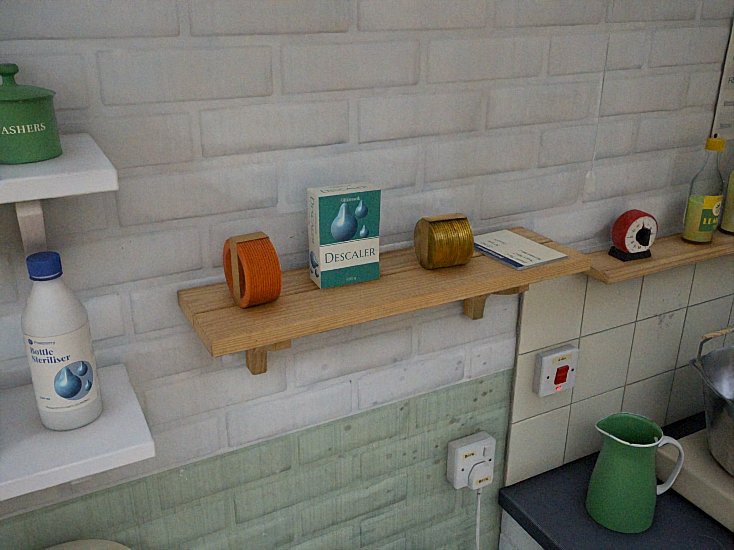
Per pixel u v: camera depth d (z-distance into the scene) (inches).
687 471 52.35
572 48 43.63
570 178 47.39
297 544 47.19
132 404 32.89
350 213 35.90
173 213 35.30
